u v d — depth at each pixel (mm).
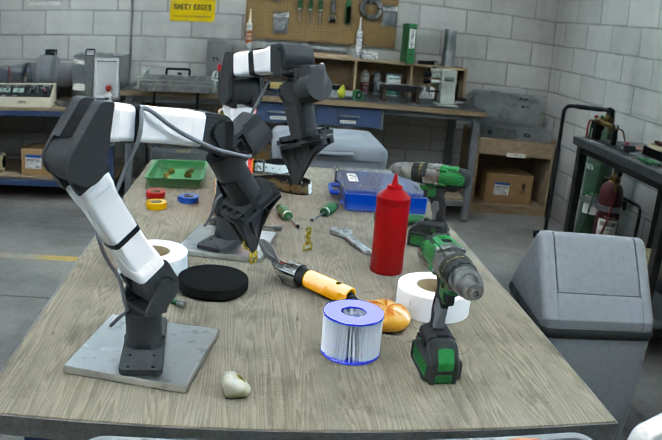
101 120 897
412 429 973
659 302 3003
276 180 2254
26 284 3263
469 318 1378
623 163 3063
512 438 892
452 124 5450
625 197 4028
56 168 906
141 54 5101
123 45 5062
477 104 5387
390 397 1057
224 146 1090
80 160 889
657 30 3847
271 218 1950
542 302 1802
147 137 989
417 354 1159
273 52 1327
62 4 4896
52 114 4502
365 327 1136
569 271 1828
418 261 1694
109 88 4564
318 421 976
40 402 938
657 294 3025
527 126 5327
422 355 1123
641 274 1836
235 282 1392
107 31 5012
